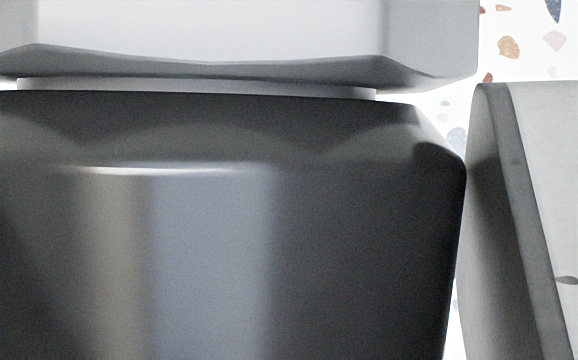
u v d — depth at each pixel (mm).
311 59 84
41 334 84
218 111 84
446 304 95
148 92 85
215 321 83
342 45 84
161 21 83
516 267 84
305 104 87
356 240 85
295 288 84
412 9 89
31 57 85
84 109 85
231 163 82
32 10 82
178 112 84
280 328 84
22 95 88
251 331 83
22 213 84
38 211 84
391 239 87
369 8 84
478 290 98
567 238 83
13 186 84
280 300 83
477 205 97
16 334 85
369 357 87
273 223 83
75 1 82
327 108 87
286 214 83
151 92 85
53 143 84
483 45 455
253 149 83
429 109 442
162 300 82
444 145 95
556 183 86
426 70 92
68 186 83
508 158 88
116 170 82
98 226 82
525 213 84
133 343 83
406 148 89
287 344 84
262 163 82
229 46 83
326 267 84
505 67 451
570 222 84
